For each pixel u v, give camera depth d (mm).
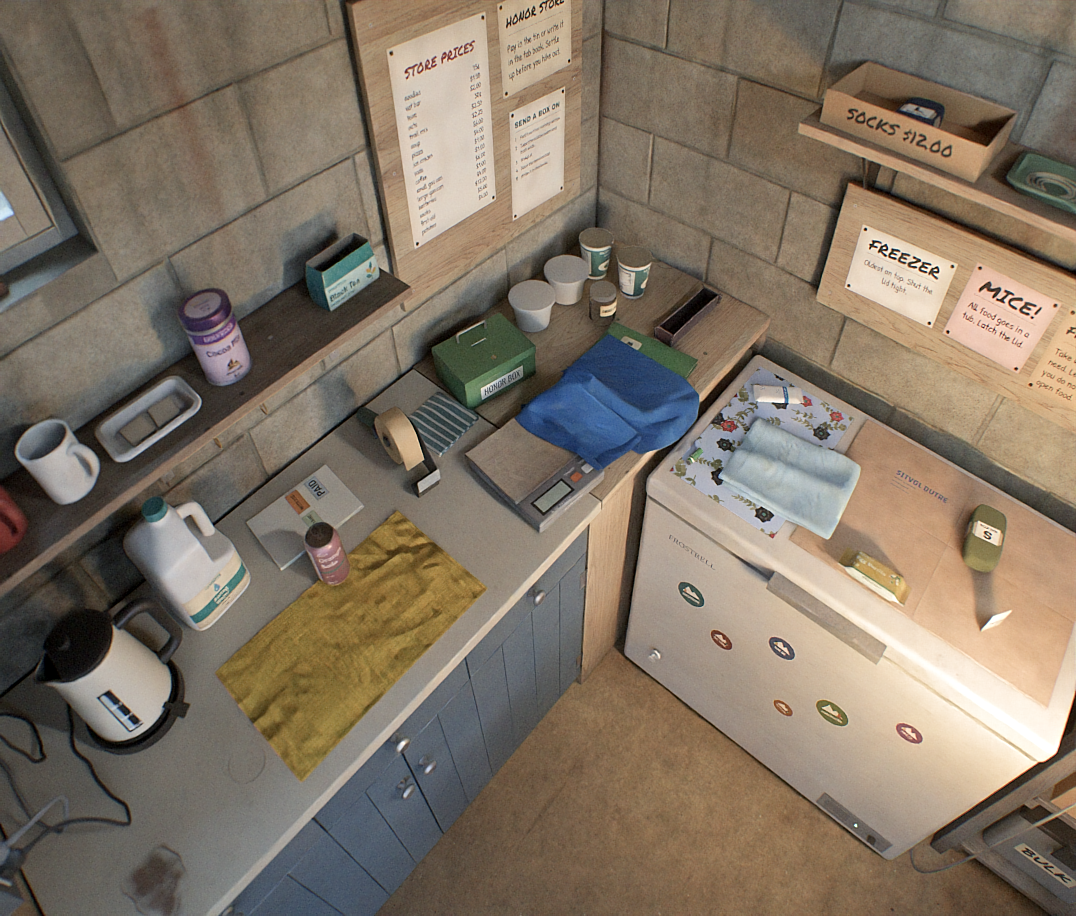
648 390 1629
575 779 1962
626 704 2101
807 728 1664
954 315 1434
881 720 1441
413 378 1698
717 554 1533
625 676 2158
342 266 1247
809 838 1832
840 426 1636
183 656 1245
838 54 1334
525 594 1442
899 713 1386
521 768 1986
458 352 1624
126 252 1042
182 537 1169
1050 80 1106
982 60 1162
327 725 1163
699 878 1783
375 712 1179
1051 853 1499
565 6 1490
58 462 951
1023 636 1273
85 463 1002
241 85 1063
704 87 1586
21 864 857
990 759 1265
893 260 1466
